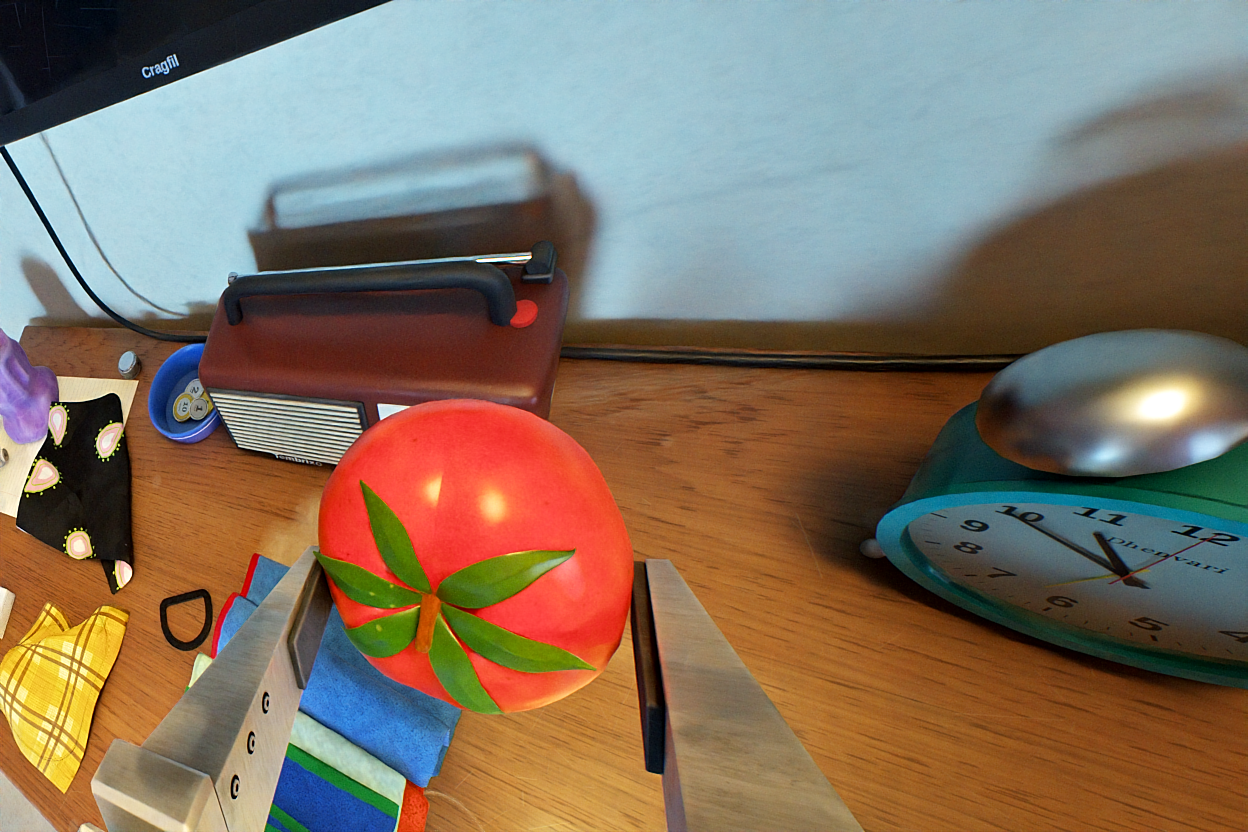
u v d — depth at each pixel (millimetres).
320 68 321
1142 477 173
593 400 350
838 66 221
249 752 112
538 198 319
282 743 125
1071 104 201
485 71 282
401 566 110
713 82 243
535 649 98
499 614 101
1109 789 210
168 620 491
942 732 236
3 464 712
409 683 123
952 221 241
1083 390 174
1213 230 208
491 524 98
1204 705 204
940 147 225
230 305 400
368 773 337
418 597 113
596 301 352
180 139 413
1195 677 195
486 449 102
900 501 222
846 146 238
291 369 374
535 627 98
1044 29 191
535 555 95
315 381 362
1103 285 234
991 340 268
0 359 617
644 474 323
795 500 283
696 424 316
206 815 97
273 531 456
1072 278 237
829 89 227
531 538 96
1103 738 214
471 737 333
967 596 231
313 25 228
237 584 461
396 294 344
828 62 222
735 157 260
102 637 519
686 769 74
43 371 685
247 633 131
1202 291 221
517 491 97
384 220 382
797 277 287
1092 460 173
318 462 441
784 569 278
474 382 300
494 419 105
